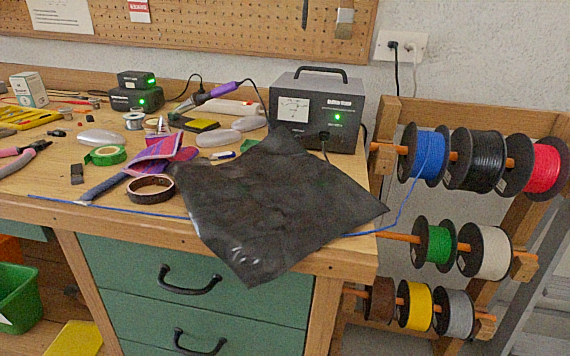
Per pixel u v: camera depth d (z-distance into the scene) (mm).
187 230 411
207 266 509
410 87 813
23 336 896
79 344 879
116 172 539
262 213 427
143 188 497
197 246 416
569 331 1133
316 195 463
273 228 413
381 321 907
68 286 994
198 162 500
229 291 532
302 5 745
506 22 703
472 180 632
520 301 895
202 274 522
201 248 417
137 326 653
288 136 596
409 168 652
